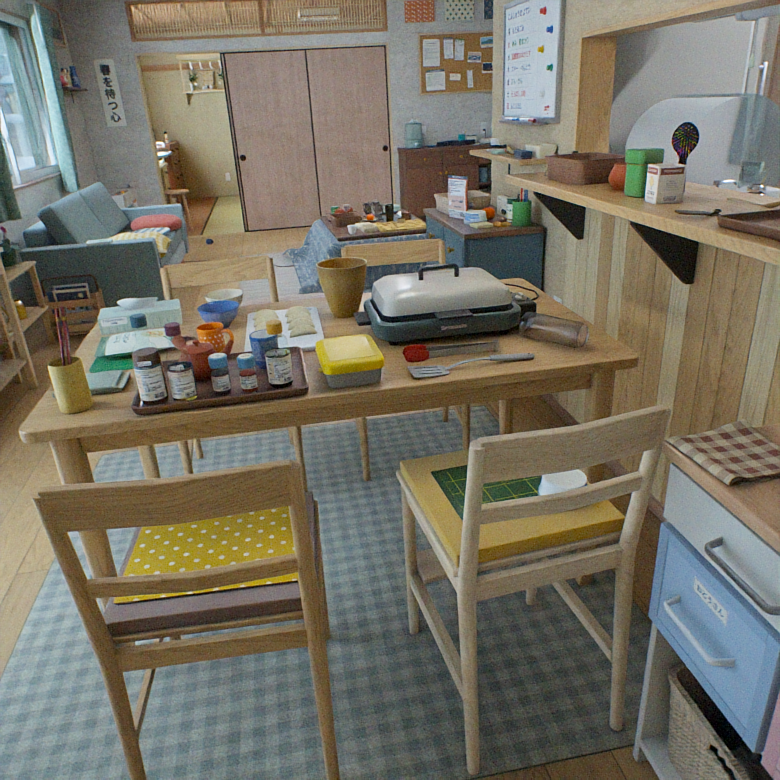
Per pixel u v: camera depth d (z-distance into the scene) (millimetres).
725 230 1349
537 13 2575
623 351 1588
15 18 5067
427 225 3342
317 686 1269
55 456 1425
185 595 1264
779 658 881
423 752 1423
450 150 7020
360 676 1619
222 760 1431
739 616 950
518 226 2785
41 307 4031
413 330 1670
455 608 1817
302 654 1694
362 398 1459
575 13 2303
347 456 2626
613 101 2549
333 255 4703
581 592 1850
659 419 1113
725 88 2609
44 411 1441
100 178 6910
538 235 2764
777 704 892
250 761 1425
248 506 1046
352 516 2246
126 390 1526
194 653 1217
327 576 1968
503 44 2943
